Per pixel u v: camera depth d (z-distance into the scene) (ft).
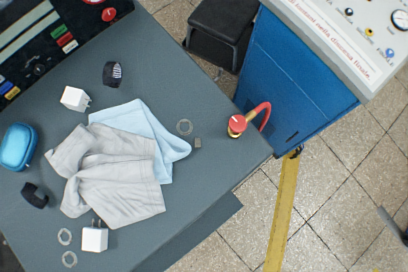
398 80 5.592
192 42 5.248
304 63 2.541
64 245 1.542
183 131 1.770
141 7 2.028
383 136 5.206
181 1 5.900
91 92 1.822
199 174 1.701
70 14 1.586
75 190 1.496
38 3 1.341
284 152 4.478
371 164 5.037
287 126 3.746
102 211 1.544
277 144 4.474
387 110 5.371
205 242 4.577
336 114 2.623
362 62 2.109
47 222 1.574
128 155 1.567
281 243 4.588
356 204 4.817
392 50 2.079
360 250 4.577
